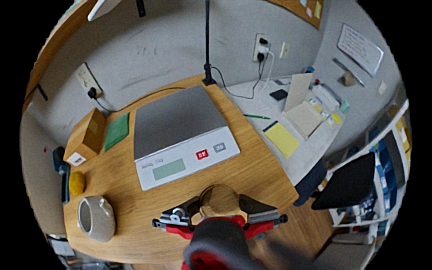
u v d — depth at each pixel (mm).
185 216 123
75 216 116
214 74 520
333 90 643
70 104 190
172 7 187
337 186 338
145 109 299
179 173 220
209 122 258
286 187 209
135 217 178
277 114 483
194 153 236
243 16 293
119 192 206
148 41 260
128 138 294
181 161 228
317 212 737
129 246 132
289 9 239
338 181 363
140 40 240
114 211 176
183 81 440
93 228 84
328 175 809
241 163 246
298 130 419
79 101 225
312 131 424
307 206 804
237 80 611
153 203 200
